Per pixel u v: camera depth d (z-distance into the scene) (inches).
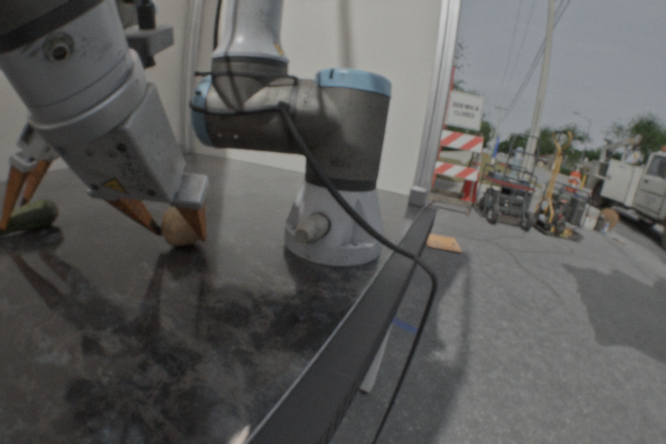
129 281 8.28
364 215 11.60
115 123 4.23
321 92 10.08
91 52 3.04
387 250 13.71
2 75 13.32
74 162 5.13
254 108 9.73
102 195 6.60
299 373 6.19
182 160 7.43
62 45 2.40
